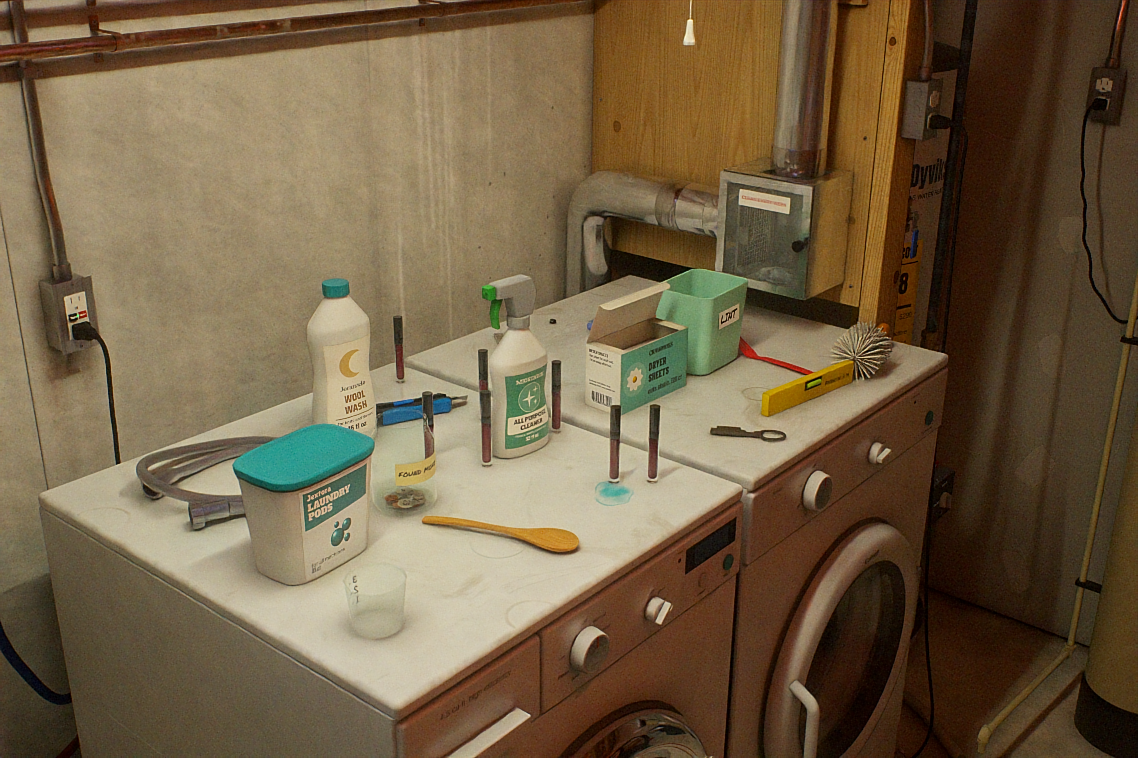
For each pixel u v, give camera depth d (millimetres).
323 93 2146
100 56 1813
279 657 1453
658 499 1765
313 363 1855
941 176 2699
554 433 1970
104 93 1835
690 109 2553
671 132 2600
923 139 2267
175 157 1954
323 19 2027
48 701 2023
